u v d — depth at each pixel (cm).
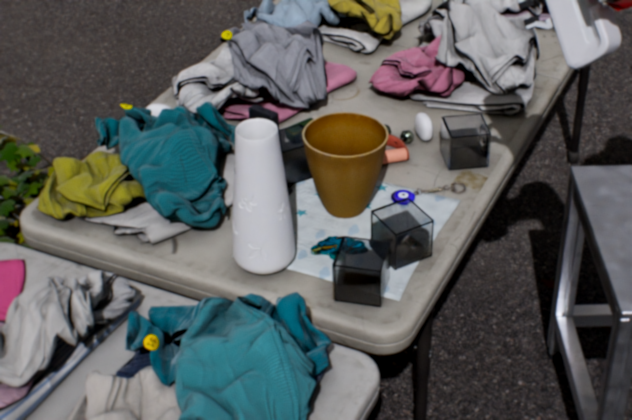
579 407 222.2
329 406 157.3
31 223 193.3
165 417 145.8
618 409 201.3
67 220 194.1
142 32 388.8
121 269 187.6
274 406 143.8
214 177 193.9
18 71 364.5
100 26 392.5
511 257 283.5
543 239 289.9
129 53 375.5
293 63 217.5
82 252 189.6
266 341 143.4
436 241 189.7
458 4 228.7
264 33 223.9
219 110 226.0
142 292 178.0
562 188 309.6
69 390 159.6
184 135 191.4
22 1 409.4
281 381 144.1
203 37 385.8
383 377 247.1
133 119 194.7
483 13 231.0
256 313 147.5
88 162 201.0
